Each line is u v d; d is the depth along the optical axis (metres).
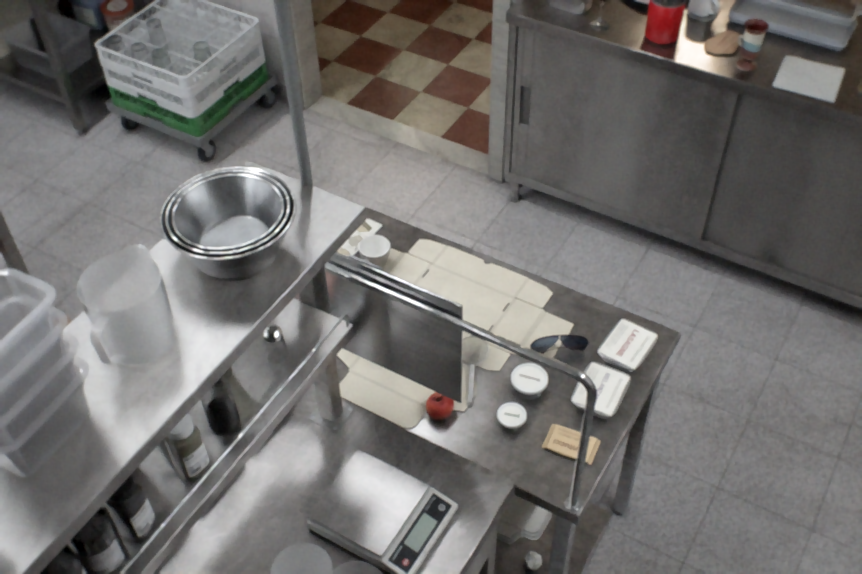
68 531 1.326
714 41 3.253
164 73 3.970
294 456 2.192
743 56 3.130
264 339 1.815
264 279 1.622
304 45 4.327
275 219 1.640
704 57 3.211
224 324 1.557
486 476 2.150
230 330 1.548
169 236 1.589
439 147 4.332
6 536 1.309
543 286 2.609
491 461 2.246
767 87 3.096
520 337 2.491
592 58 3.390
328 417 2.243
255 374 1.843
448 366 2.087
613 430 2.299
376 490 2.073
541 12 3.406
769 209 3.446
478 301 2.576
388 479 2.090
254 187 1.665
